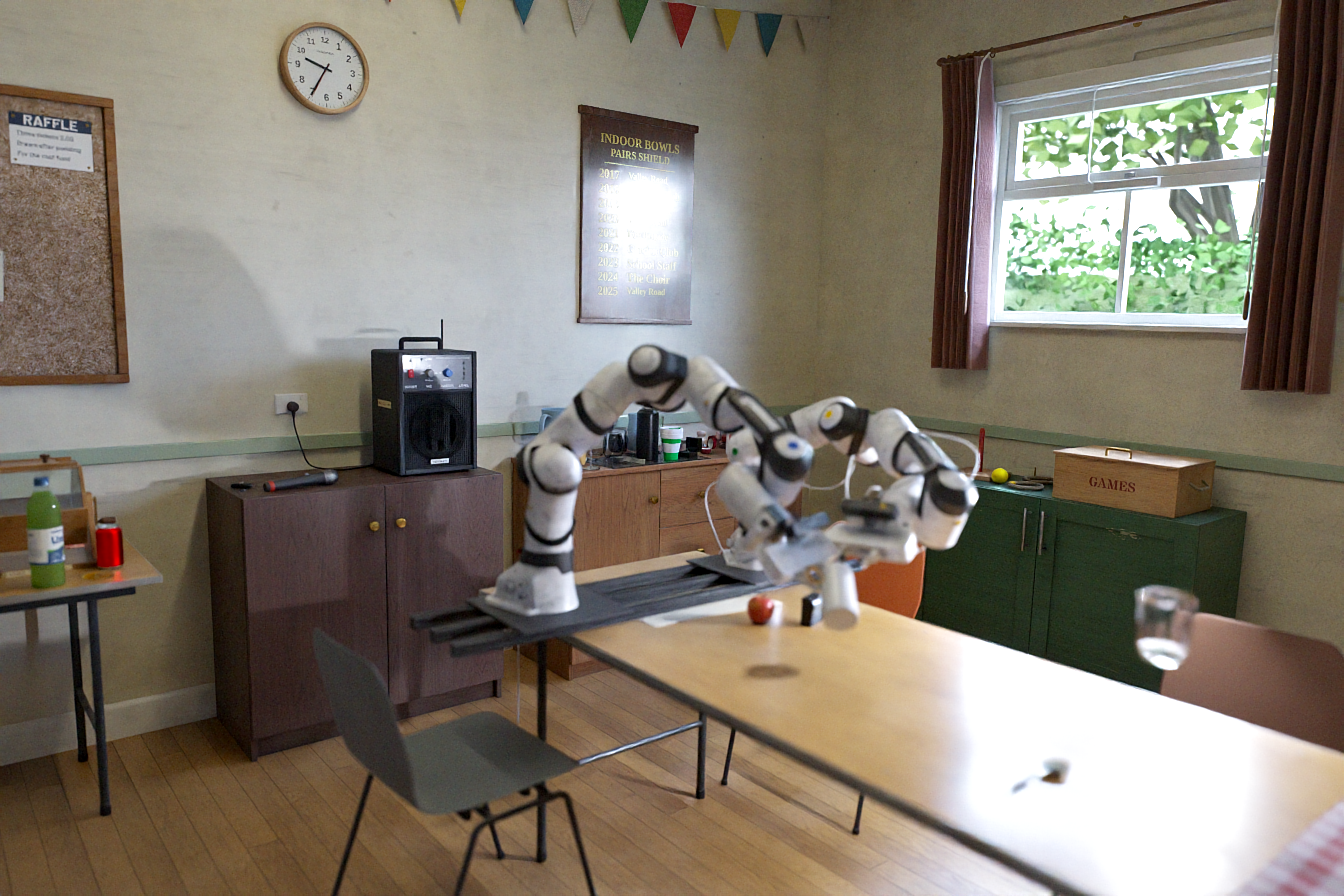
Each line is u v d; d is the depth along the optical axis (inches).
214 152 125.12
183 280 124.70
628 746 105.80
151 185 121.05
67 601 100.82
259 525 116.64
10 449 115.18
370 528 124.52
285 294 132.95
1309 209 125.47
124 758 120.74
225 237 127.22
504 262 153.59
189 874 96.59
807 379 201.57
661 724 134.33
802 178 193.27
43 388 116.51
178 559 128.53
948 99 165.89
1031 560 147.54
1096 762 63.29
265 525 117.09
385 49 137.42
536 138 154.42
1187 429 144.84
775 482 78.18
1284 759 64.36
